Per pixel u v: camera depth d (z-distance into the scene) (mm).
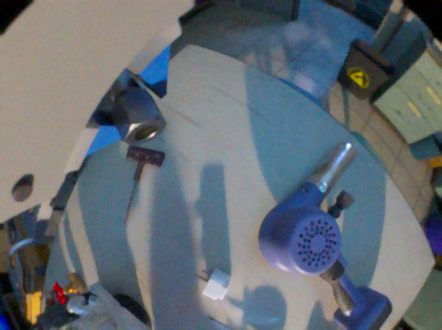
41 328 187
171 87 259
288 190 219
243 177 232
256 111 229
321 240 127
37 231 276
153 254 257
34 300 338
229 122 237
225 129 238
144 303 260
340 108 847
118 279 272
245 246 229
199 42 1063
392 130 749
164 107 260
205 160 243
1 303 819
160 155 242
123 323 201
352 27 737
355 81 694
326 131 208
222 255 235
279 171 222
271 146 225
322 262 130
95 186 287
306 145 214
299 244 132
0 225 789
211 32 1045
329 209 192
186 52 257
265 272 223
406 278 166
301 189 176
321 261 126
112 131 57
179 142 252
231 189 235
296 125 217
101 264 282
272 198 223
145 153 247
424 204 674
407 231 172
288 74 919
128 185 269
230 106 237
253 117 230
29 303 322
